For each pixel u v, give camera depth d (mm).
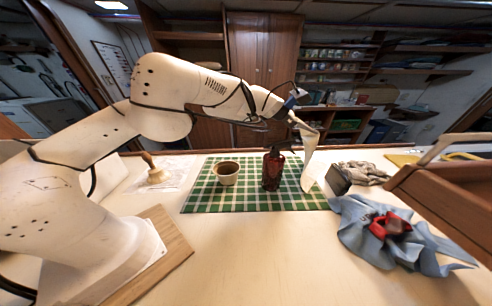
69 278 221
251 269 291
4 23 1606
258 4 1156
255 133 1958
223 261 303
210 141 1856
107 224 228
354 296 256
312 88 2100
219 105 285
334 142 2152
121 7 1171
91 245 209
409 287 268
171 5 1184
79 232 192
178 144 2249
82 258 210
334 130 1936
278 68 1538
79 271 227
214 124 1699
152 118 197
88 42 1222
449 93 1994
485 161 165
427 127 2227
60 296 203
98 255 223
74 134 238
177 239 332
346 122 2125
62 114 1951
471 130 3100
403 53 1798
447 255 315
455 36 1595
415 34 1765
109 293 247
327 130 1922
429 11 1261
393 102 2319
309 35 1689
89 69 1219
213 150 697
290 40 1387
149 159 474
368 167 549
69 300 202
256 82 1612
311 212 410
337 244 334
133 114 203
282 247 328
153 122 199
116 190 481
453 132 2004
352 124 1960
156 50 1247
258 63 1491
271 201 442
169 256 301
